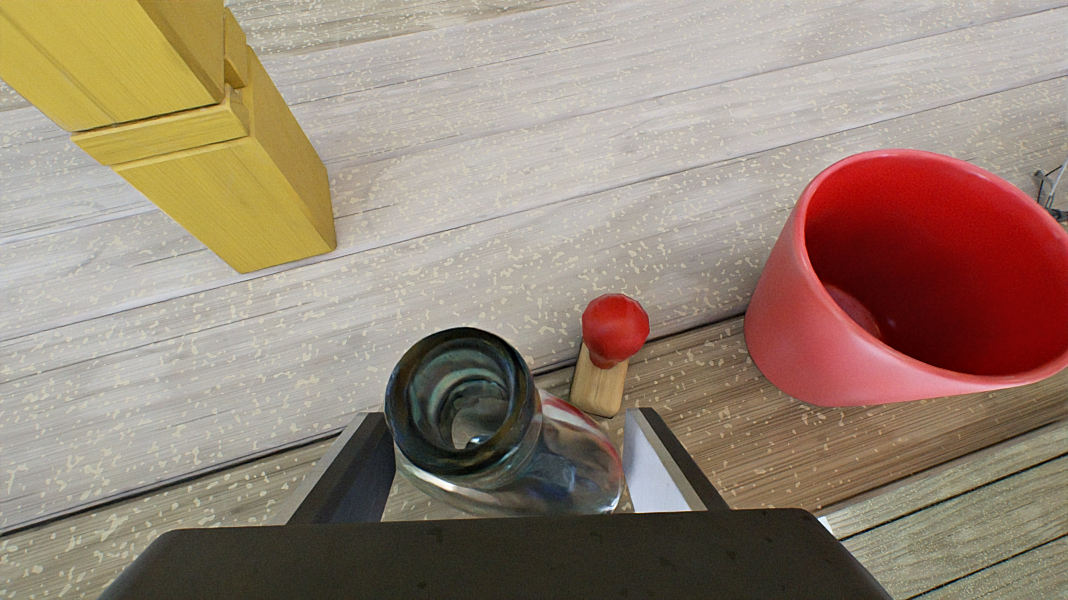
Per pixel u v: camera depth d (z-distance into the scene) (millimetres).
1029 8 397
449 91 352
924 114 342
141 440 239
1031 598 987
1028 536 1039
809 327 185
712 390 251
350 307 273
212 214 233
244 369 256
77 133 181
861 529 1044
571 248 291
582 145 328
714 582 56
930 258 227
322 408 247
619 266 285
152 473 232
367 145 328
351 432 113
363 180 314
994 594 990
